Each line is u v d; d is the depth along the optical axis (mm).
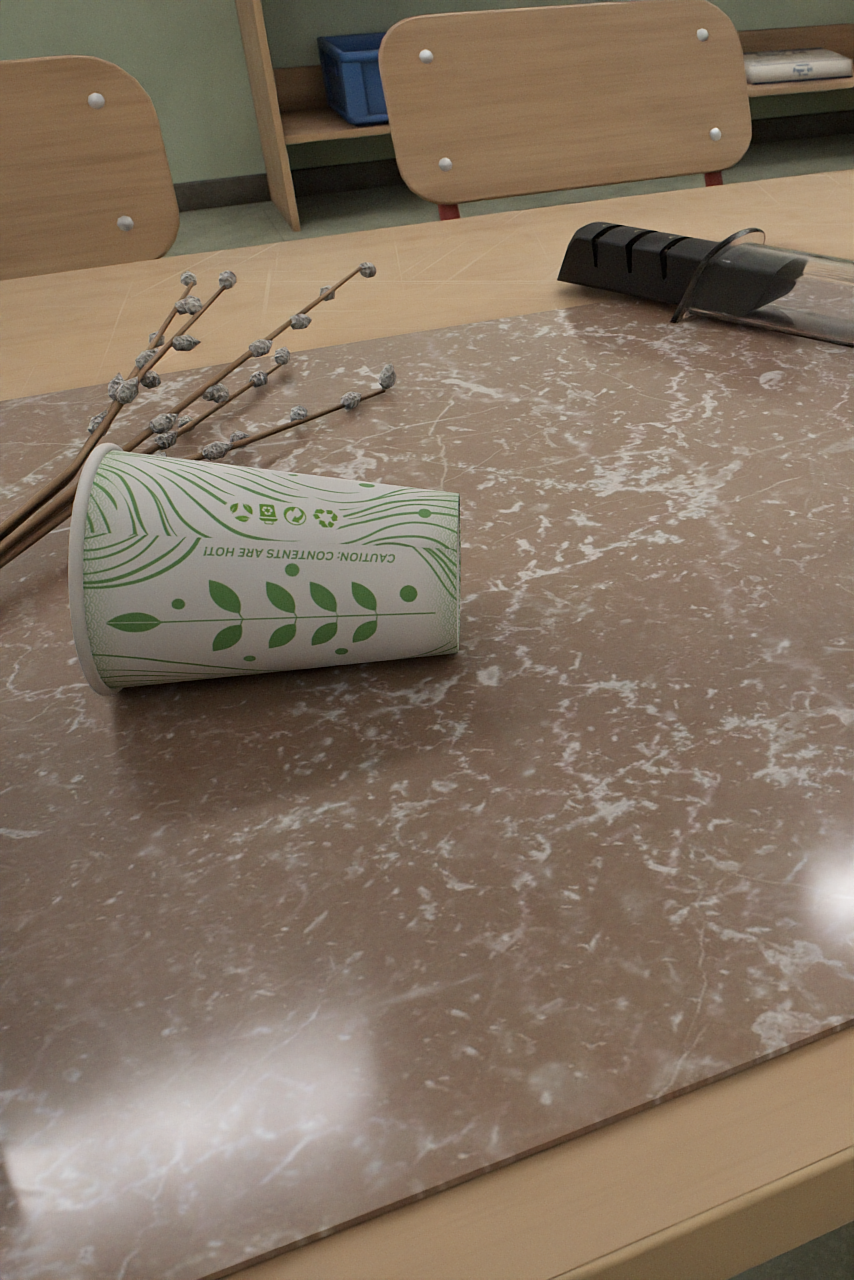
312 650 433
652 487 582
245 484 427
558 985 339
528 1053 320
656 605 498
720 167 1324
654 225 943
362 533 429
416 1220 284
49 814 392
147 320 772
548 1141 299
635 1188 292
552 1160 298
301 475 443
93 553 401
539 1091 311
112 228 1039
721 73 1304
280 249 893
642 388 677
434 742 425
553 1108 307
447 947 349
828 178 1061
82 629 402
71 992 333
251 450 612
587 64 1244
